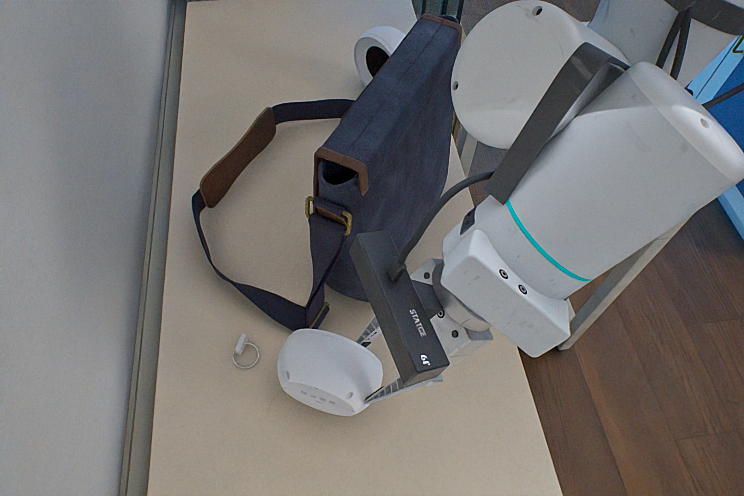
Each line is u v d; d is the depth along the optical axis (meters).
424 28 0.561
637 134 0.301
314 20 0.988
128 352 0.639
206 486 0.551
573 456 1.420
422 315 0.390
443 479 0.561
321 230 0.497
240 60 0.921
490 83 0.364
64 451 0.468
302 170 0.788
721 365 1.570
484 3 2.537
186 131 0.826
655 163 0.299
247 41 0.949
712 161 0.290
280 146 0.813
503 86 0.357
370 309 0.667
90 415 0.524
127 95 0.734
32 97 0.478
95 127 0.612
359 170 0.451
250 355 0.630
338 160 0.456
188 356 0.627
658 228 0.328
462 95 0.381
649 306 1.671
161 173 0.825
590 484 1.383
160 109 0.891
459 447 0.579
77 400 0.502
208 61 0.917
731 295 1.700
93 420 0.530
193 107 0.855
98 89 0.633
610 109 0.316
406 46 0.545
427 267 0.458
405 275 0.407
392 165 0.522
